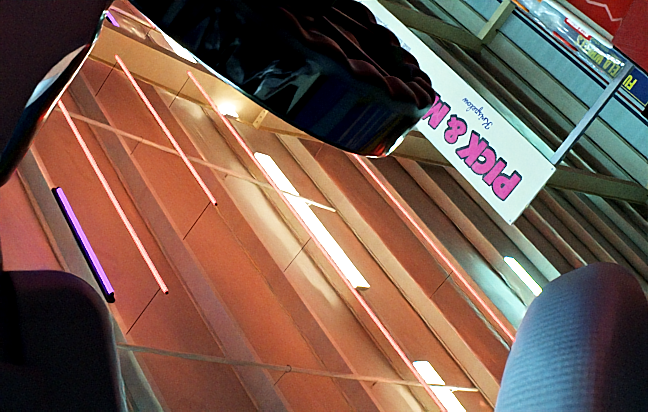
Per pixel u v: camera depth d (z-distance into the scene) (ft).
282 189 34.933
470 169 10.763
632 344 0.392
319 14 0.688
